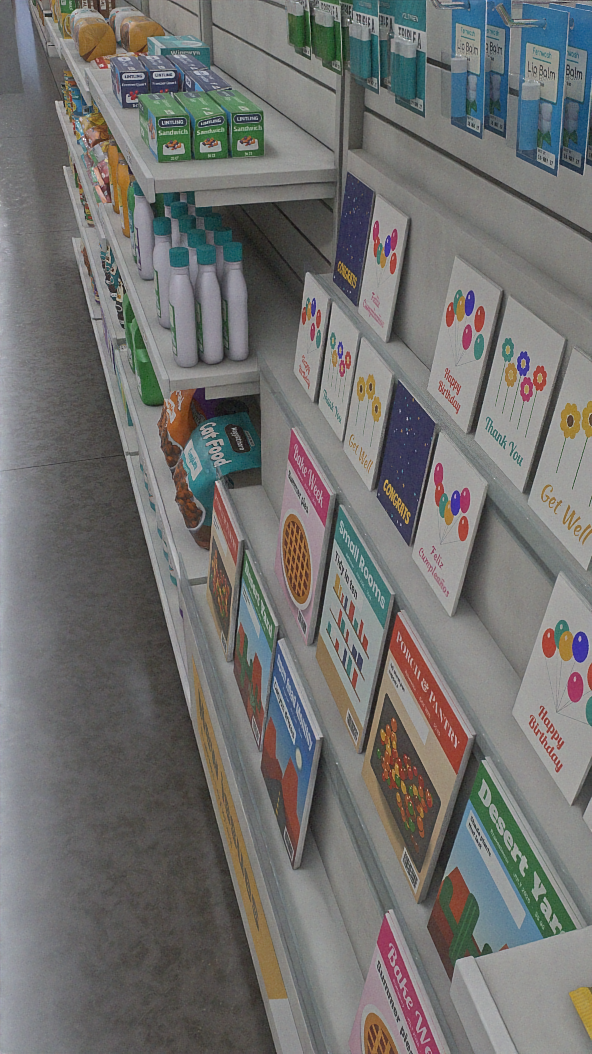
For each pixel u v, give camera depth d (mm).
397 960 966
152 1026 1647
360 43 1011
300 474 1403
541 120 713
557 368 939
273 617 1402
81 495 3102
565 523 933
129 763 2153
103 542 2881
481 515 1042
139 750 2186
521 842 821
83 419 3546
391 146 1350
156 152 1550
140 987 1707
